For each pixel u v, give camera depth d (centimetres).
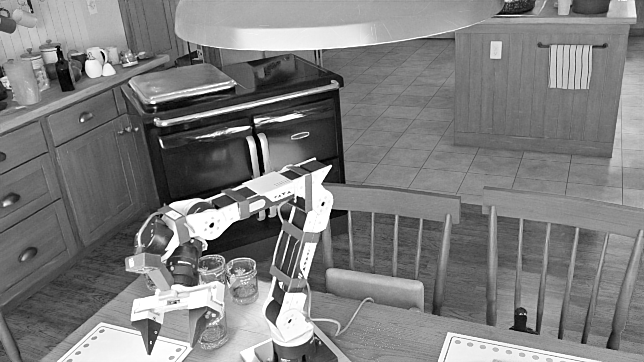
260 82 297.1
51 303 297.9
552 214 168.9
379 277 175.7
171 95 272.0
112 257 333.1
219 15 58.1
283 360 130.6
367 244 323.6
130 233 356.4
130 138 346.1
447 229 174.1
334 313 151.0
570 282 170.4
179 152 273.6
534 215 171.2
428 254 310.0
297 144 298.5
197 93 275.9
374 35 54.2
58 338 272.5
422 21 55.1
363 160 425.5
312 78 296.2
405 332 142.3
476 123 423.4
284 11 54.9
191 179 280.7
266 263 314.8
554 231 320.1
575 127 397.2
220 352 141.3
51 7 356.0
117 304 162.1
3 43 329.7
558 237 314.5
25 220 286.2
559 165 392.3
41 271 298.0
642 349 236.5
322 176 119.9
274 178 117.5
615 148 409.1
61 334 275.0
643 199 343.2
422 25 55.2
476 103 417.3
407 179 391.9
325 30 54.0
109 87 329.7
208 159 280.8
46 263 300.5
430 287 284.3
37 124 286.7
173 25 715.1
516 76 398.6
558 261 295.0
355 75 625.6
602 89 380.7
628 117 458.1
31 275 292.7
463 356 132.8
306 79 295.5
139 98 277.4
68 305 295.1
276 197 114.1
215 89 279.0
